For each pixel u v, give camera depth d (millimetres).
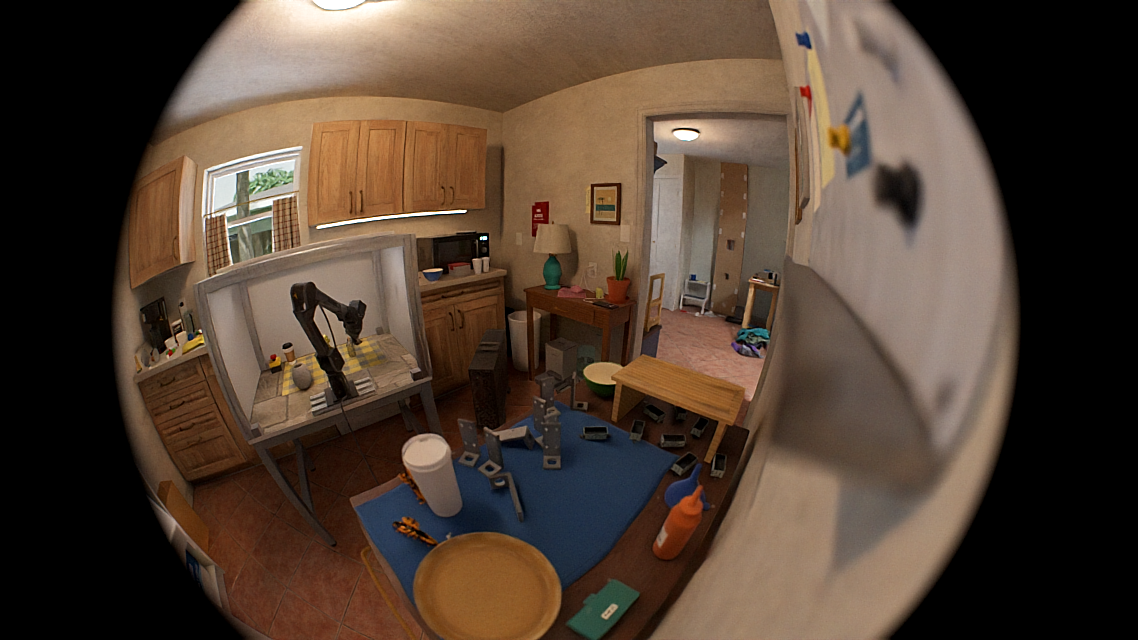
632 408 852
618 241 1945
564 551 411
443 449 454
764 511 191
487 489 547
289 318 1020
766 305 3835
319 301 694
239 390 552
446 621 240
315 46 555
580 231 2139
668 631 186
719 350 3011
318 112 1158
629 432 746
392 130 1462
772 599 64
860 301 106
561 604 305
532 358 2367
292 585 410
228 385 434
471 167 2024
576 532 454
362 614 479
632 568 370
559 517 489
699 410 607
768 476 259
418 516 445
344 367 1059
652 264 4444
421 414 1880
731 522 343
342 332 1283
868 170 83
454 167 1917
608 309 1736
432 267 1949
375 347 1280
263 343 907
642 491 547
